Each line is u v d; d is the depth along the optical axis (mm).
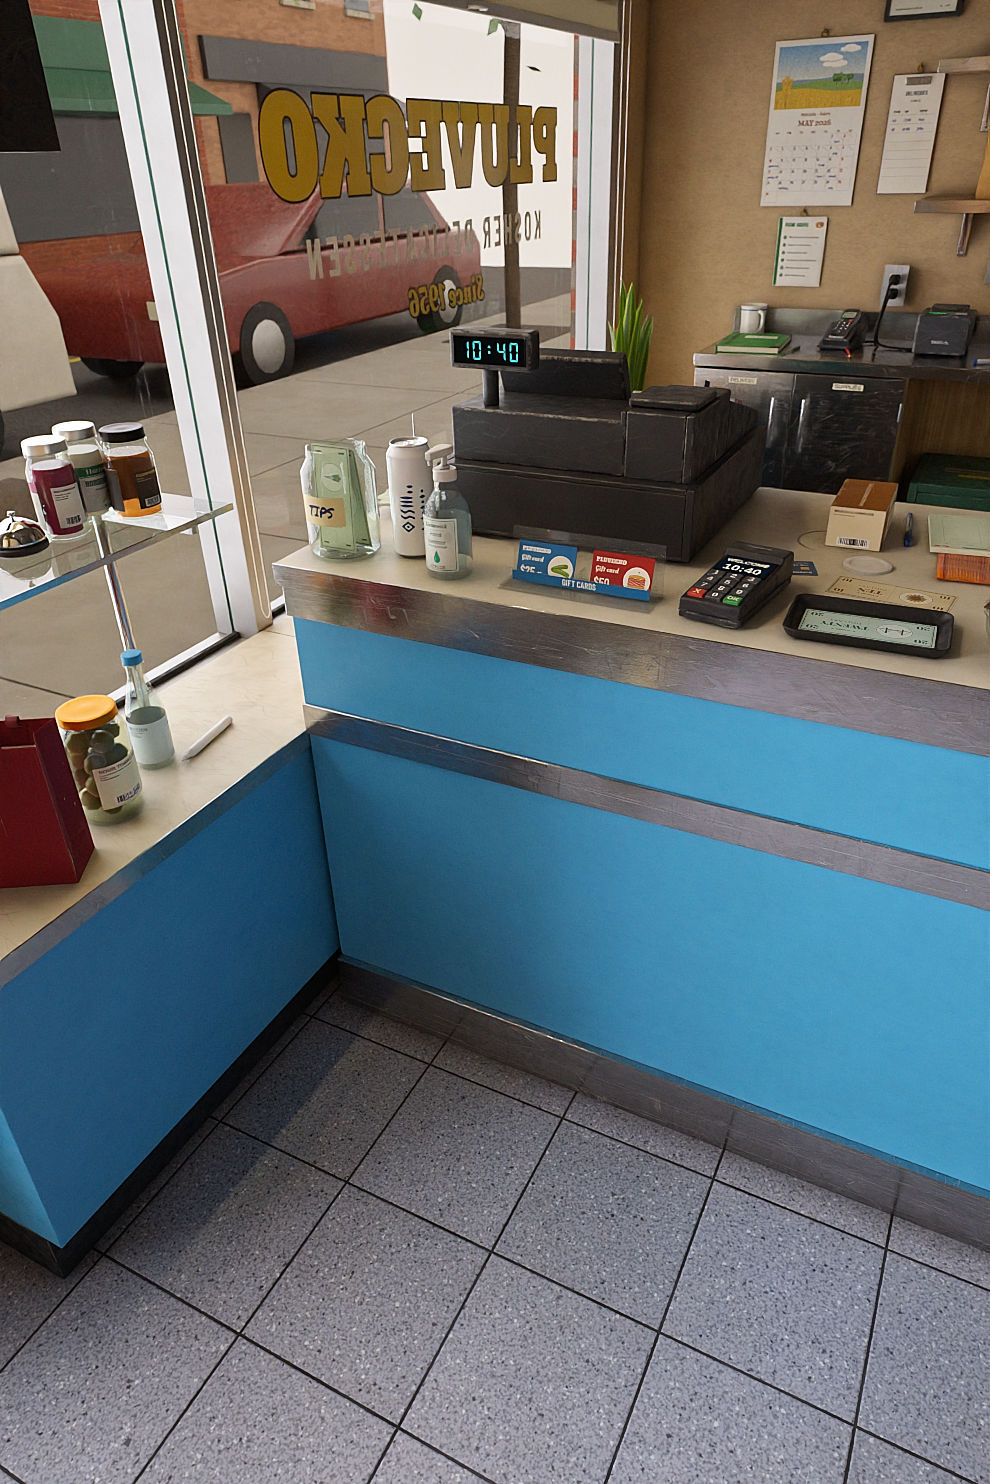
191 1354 1366
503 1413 1291
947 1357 1336
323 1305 1419
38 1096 1296
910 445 3233
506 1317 1398
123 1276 1464
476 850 1579
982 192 2647
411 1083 1757
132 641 1531
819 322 3183
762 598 1243
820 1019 1416
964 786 1150
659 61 3057
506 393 1538
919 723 1126
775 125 2989
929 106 2796
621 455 1383
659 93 3098
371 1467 1242
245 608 1953
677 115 3104
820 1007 1406
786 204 3074
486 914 1641
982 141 2786
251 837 1590
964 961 1261
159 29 1464
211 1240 1510
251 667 1831
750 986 1448
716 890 1392
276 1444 1267
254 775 1525
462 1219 1529
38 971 1250
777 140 3005
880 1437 1256
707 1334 1371
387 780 1598
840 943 1337
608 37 2727
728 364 2957
